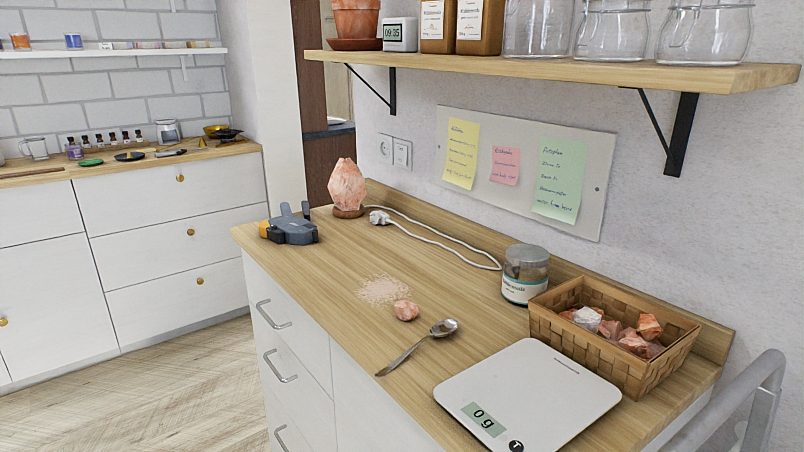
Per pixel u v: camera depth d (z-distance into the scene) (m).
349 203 1.298
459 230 1.157
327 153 2.550
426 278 0.992
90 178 1.844
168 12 2.153
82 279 1.938
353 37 1.116
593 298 0.887
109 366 2.117
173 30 2.184
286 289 0.993
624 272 0.842
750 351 0.706
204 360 2.149
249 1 1.968
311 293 0.938
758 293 0.679
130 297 2.072
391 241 1.169
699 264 0.735
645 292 0.819
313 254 1.103
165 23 2.158
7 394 1.959
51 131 2.035
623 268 0.842
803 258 0.627
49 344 1.942
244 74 2.169
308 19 2.263
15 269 1.793
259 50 2.052
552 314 0.732
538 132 0.910
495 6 0.804
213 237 2.209
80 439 1.738
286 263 1.061
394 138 1.307
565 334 0.724
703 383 0.695
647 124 0.749
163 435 1.751
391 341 0.790
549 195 0.920
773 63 0.594
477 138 1.045
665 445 0.483
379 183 1.417
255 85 2.089
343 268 1.037
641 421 0.626
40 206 1.778
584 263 0.906
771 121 0.620
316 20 2.288
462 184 1.105
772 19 0.595
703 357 0.747
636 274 0.824
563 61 0.679
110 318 2.051
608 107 0.794
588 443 0.593
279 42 2.092
